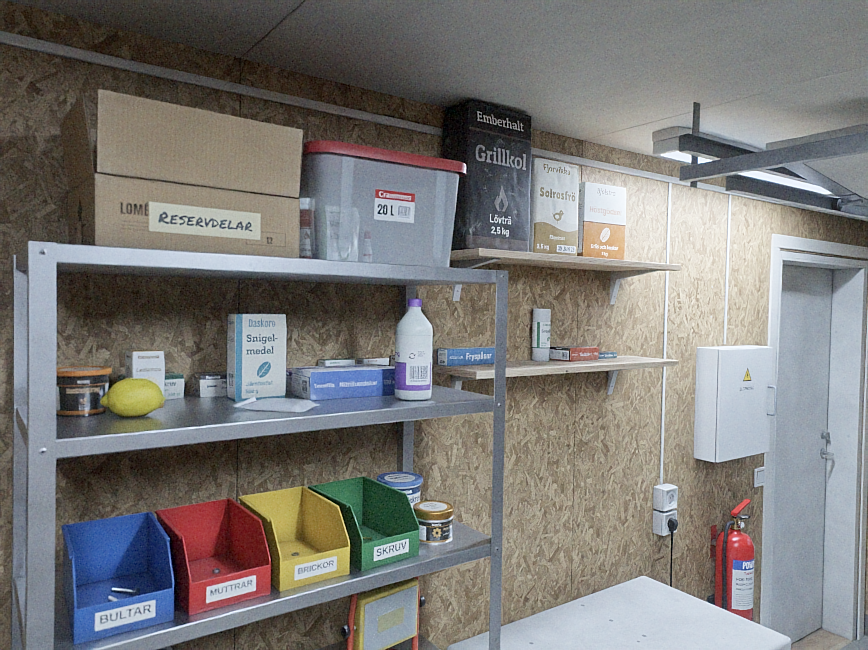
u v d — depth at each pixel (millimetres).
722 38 1396
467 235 1797
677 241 2586
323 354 1708
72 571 1084
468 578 2023
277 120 1613
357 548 1361
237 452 1587
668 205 2537
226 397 1458
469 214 1796
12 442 1319
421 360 1450
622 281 2401
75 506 1388
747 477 2950
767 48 1447
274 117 1609
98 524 1276
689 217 2626
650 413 2526
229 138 1198
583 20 1316
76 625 1054
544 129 2122
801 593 3612
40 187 1331
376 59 1542
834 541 3698
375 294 1793
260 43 1463
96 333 1398
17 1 1292
